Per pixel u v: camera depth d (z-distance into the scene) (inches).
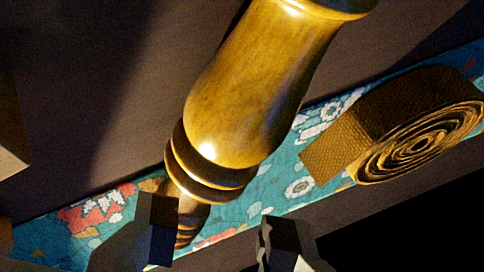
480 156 16.61
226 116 6.79
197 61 7.75
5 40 6.19
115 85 7.56
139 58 7.26
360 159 10.27
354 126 10.26
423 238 72.98
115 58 7.09
